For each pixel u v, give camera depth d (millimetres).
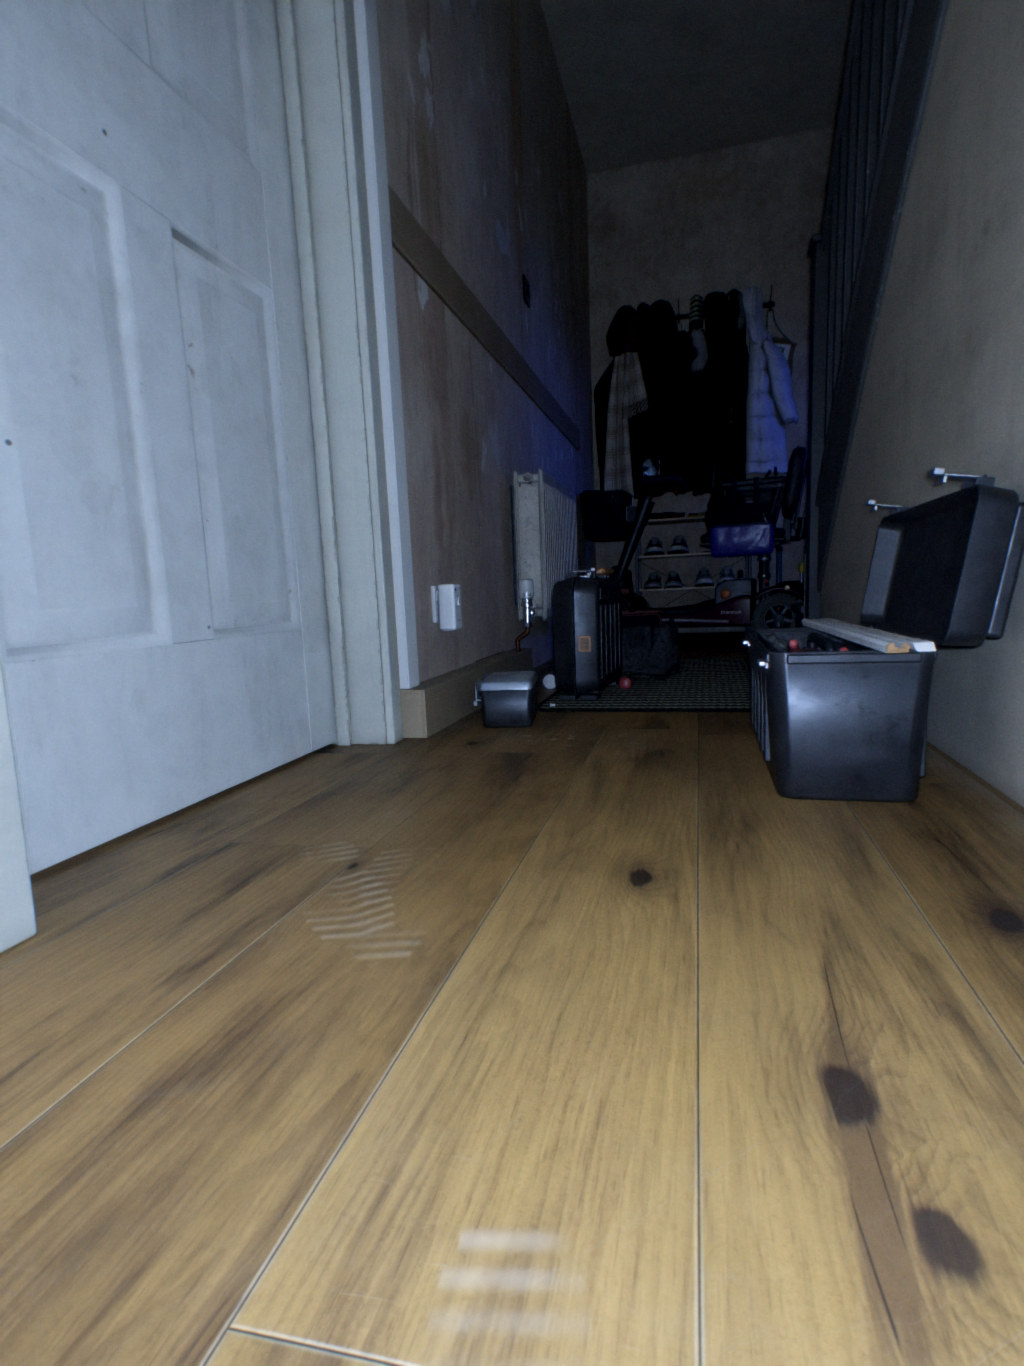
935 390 1258
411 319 1624
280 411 1306
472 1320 307
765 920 646
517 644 2360
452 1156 393
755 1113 415
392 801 1065
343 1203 367
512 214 2520
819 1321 302
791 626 3373
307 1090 450
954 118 1185
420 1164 389
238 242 1193
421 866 806
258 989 568
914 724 935
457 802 1045
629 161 4101
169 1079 468
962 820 885
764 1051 468
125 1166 399
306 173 1344
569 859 808
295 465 1346
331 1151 401
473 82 2096
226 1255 343
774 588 3361
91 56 918
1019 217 942
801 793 985
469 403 2028
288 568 1338
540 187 2971
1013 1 976
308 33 1316
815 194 3949
